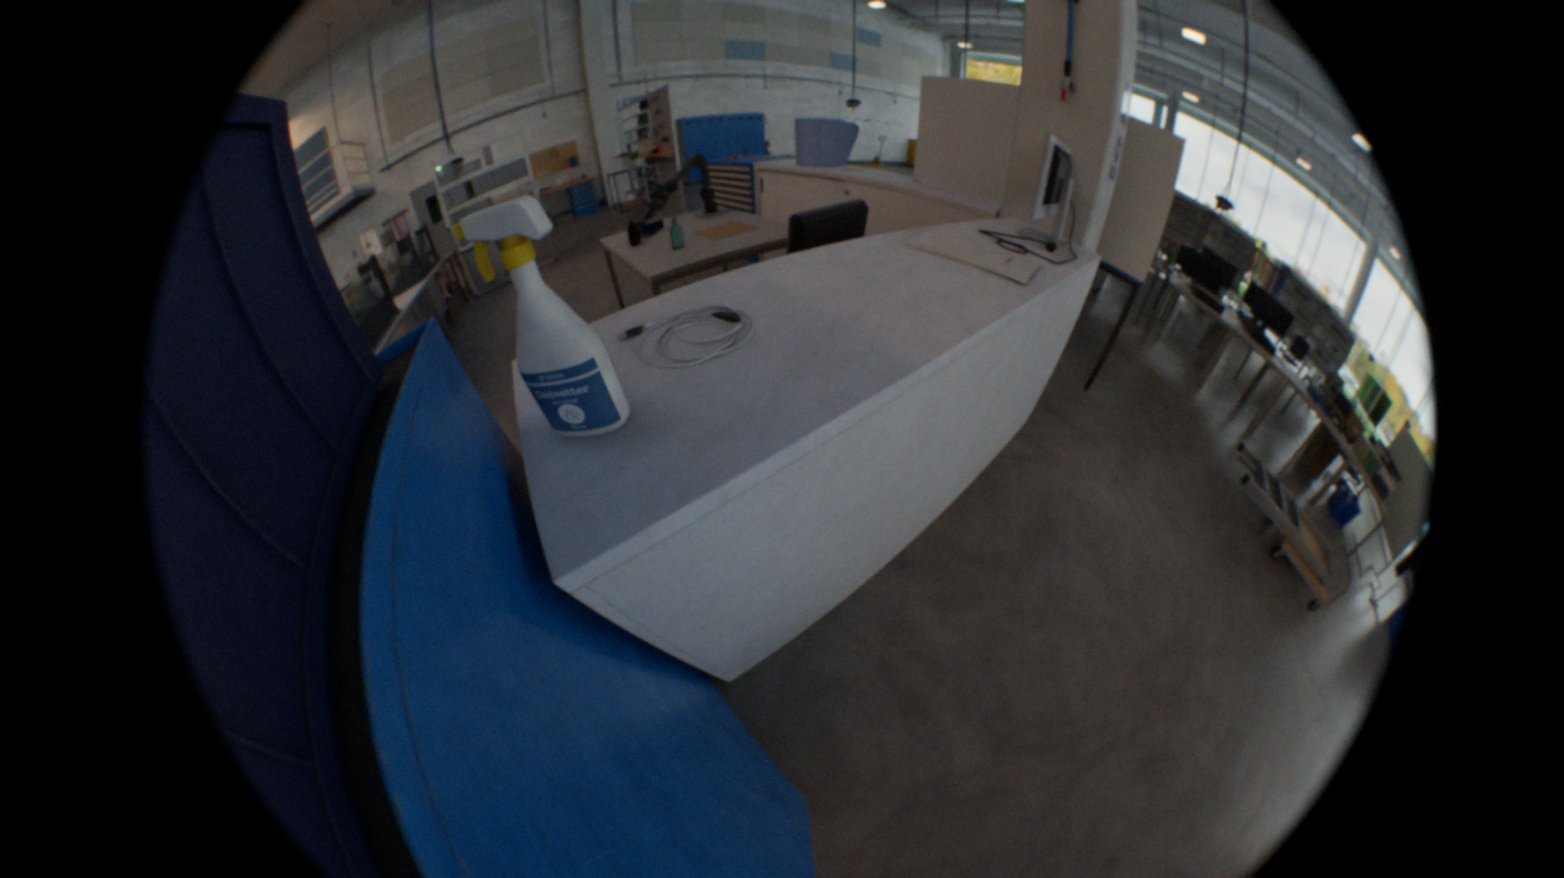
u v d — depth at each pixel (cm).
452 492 20.9
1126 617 95.8
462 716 9.1
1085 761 61.6
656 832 14.2
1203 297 170.4
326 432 11.3
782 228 184.6
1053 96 80.1
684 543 35.5
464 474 24.4
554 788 10.8
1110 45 44.5
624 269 347.6
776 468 37.9
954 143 180.8
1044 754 68.8
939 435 69.8
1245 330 152.5
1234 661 58.0
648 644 55.5
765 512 42.2
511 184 314.0
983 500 143.9
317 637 5.1
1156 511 127.5
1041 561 120.9
